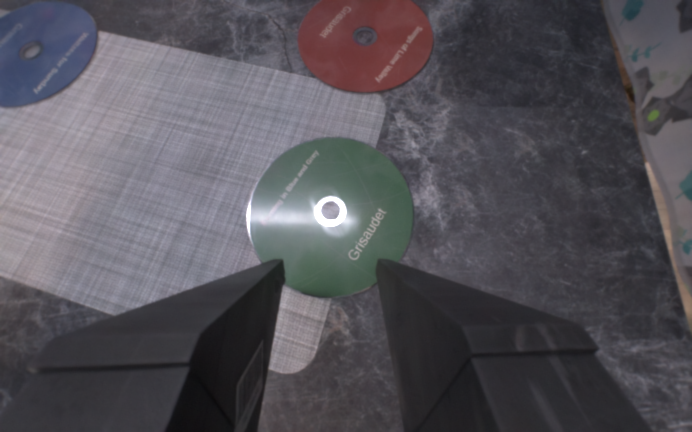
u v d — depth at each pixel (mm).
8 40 243
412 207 189
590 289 174
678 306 169
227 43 238
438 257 182
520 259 180
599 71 218
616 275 175
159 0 255
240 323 71
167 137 213
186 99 222
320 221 188
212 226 192
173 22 247
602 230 184
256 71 227
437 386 63
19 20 249
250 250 186
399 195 191
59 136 216
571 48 225
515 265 179
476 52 227
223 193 198
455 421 55
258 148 207
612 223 185
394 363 104
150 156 209
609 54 222
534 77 218
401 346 94
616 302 171
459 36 232
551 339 51
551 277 176
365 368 165
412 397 82
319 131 210
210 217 194
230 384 64
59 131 217
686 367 160
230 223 192
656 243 180
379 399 161
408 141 206
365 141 206
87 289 183
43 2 254
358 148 202
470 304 65
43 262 189
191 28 244
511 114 210
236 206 195
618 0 222
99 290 182
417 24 234
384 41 230
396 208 189
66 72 231
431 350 67
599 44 225
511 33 231
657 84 194
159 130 215
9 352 175
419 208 192
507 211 189
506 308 63
